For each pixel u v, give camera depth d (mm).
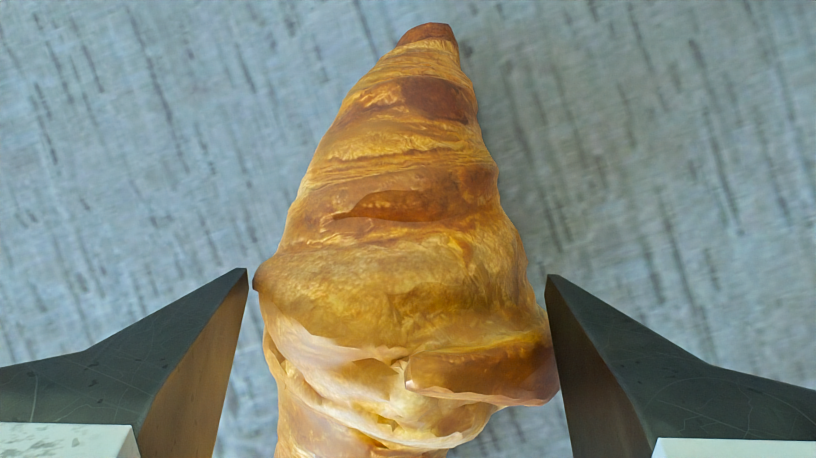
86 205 184
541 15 169
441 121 140
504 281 138
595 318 117
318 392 135
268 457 185
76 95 182
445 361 119
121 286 185
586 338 111
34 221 186
